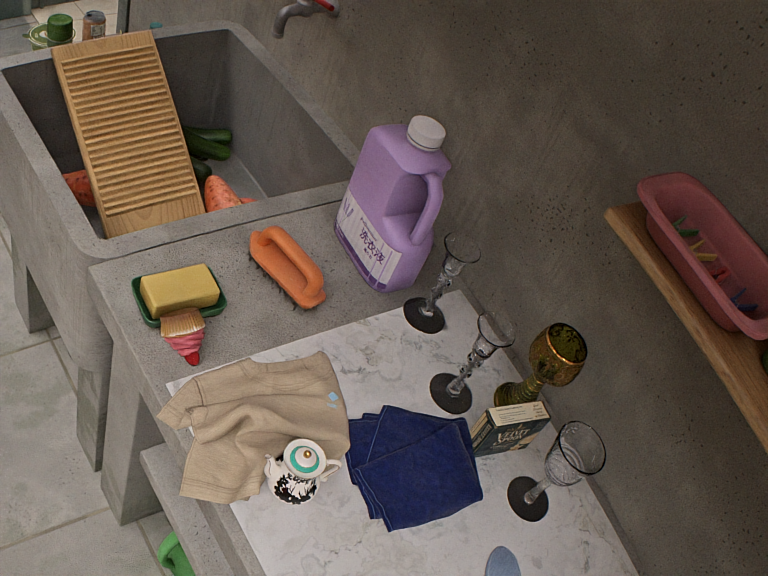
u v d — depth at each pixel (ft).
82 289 4.360
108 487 6.138
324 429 3.594
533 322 3.816
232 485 3.539
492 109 3.452
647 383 3.181
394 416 3.686
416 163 3.449
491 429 3.483
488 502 3.613
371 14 3.939
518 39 3.059
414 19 3.645
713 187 2.434
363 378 3.861
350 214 4.039
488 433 3.513
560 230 3.378
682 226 2.494
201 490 3.540
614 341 3.305
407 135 3.440
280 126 5.125
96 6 9.476
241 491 3.442
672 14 2.291
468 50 3.402
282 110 5.017
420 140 3.375
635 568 3.515
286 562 3.416
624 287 3.120
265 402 3.611
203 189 5.659
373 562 3.441
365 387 3.839
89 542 6.210
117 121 5.001
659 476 3.275
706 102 2.314
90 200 5.338
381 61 4.068
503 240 3.797
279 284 3.968
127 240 4.140
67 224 4.164
